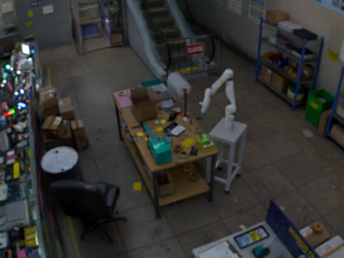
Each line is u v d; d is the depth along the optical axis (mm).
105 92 6383
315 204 3861
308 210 3789
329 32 4874
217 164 4282
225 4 7853
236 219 3758
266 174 4383
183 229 3663
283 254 2269
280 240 2560
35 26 8161
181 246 3461
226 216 3805
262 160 4628
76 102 6098
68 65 7613
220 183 4277
